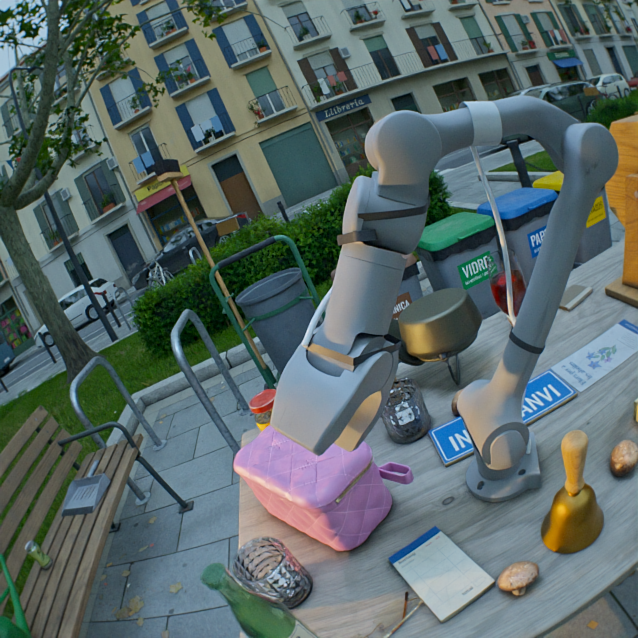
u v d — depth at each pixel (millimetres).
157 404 3489
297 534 579
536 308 420
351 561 491
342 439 443
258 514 655
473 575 379
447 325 692
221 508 1866
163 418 3159
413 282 2101
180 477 2262
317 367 414
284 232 4141
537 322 421
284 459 568
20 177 4347
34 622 792
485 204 2383
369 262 380
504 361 455
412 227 376
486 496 484
